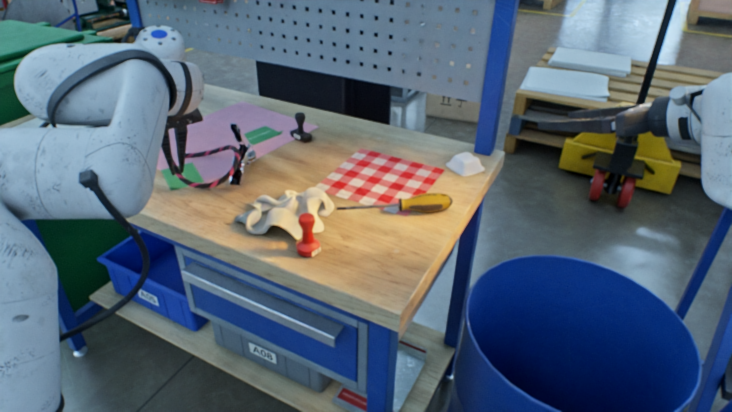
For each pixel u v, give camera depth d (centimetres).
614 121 67.0
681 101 60.2
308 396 134.5
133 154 44.1
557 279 120.5
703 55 461.5
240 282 96.4
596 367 126.0
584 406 133.5
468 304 104.1
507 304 124.3
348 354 90.9
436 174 108.6
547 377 138.0
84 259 174.3
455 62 110.2
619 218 235.0
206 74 404.4
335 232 90.8
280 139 122.8
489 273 113.4
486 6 101.4
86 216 44.8
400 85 119.6
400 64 116.9
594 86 275.2
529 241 219.8
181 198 100.1
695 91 58.3
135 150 44.4
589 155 253.3
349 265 83.1
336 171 109.5
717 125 51.1
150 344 169.9
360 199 100.0
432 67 113.4
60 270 166.8
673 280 198.4
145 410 148.6
